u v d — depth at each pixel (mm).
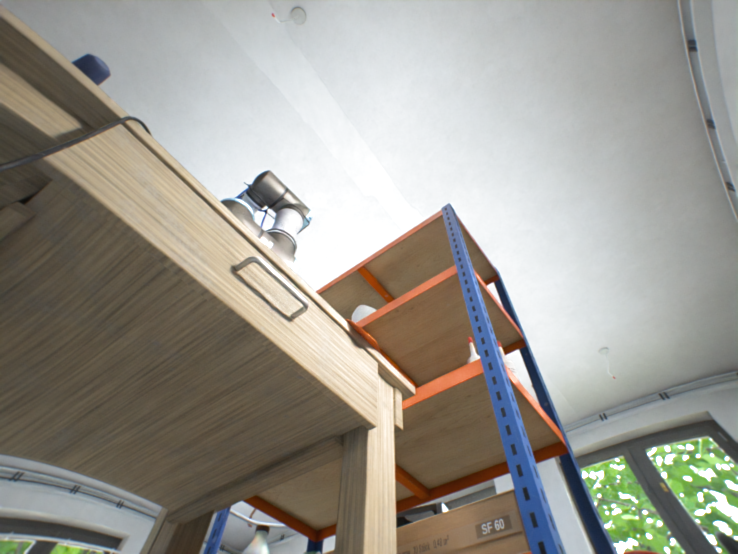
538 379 1244
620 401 4670
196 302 576
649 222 3392
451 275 1201
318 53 2728
